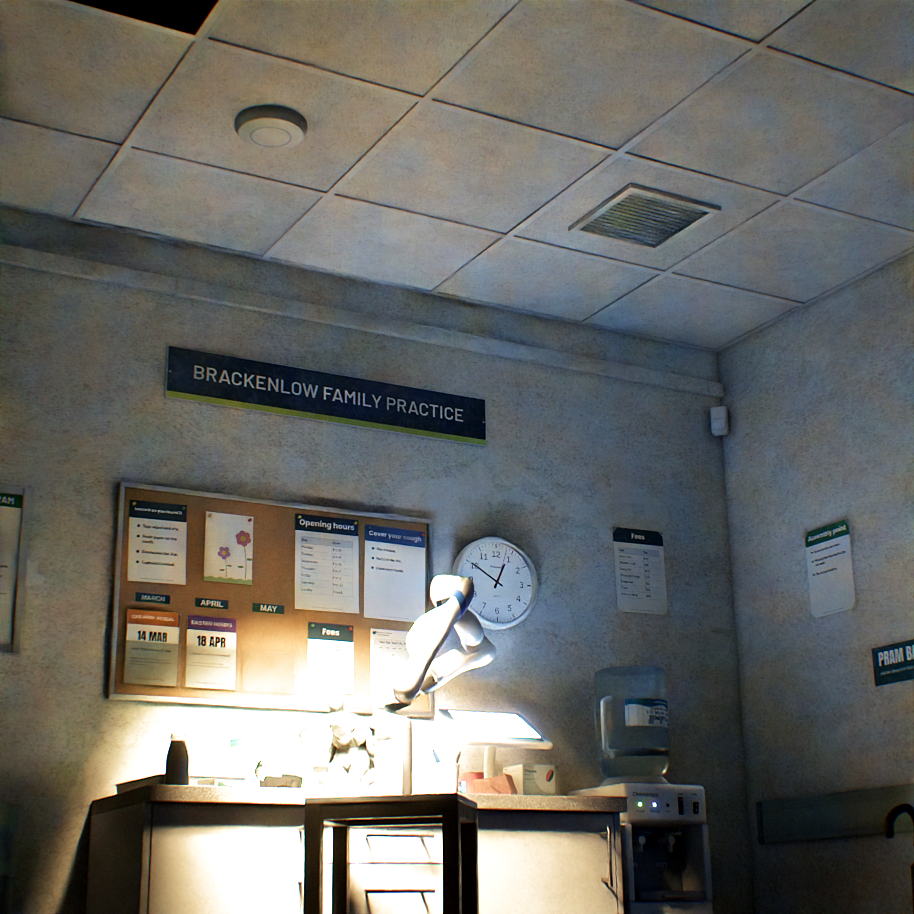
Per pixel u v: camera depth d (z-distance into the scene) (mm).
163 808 3745
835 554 4992
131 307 4568
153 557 4374
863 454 4942
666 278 5051
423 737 4664
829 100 3975
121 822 3864
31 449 4298
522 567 4972
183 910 3702
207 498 4508
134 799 3798
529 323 5299
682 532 5386
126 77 3804
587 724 4972
